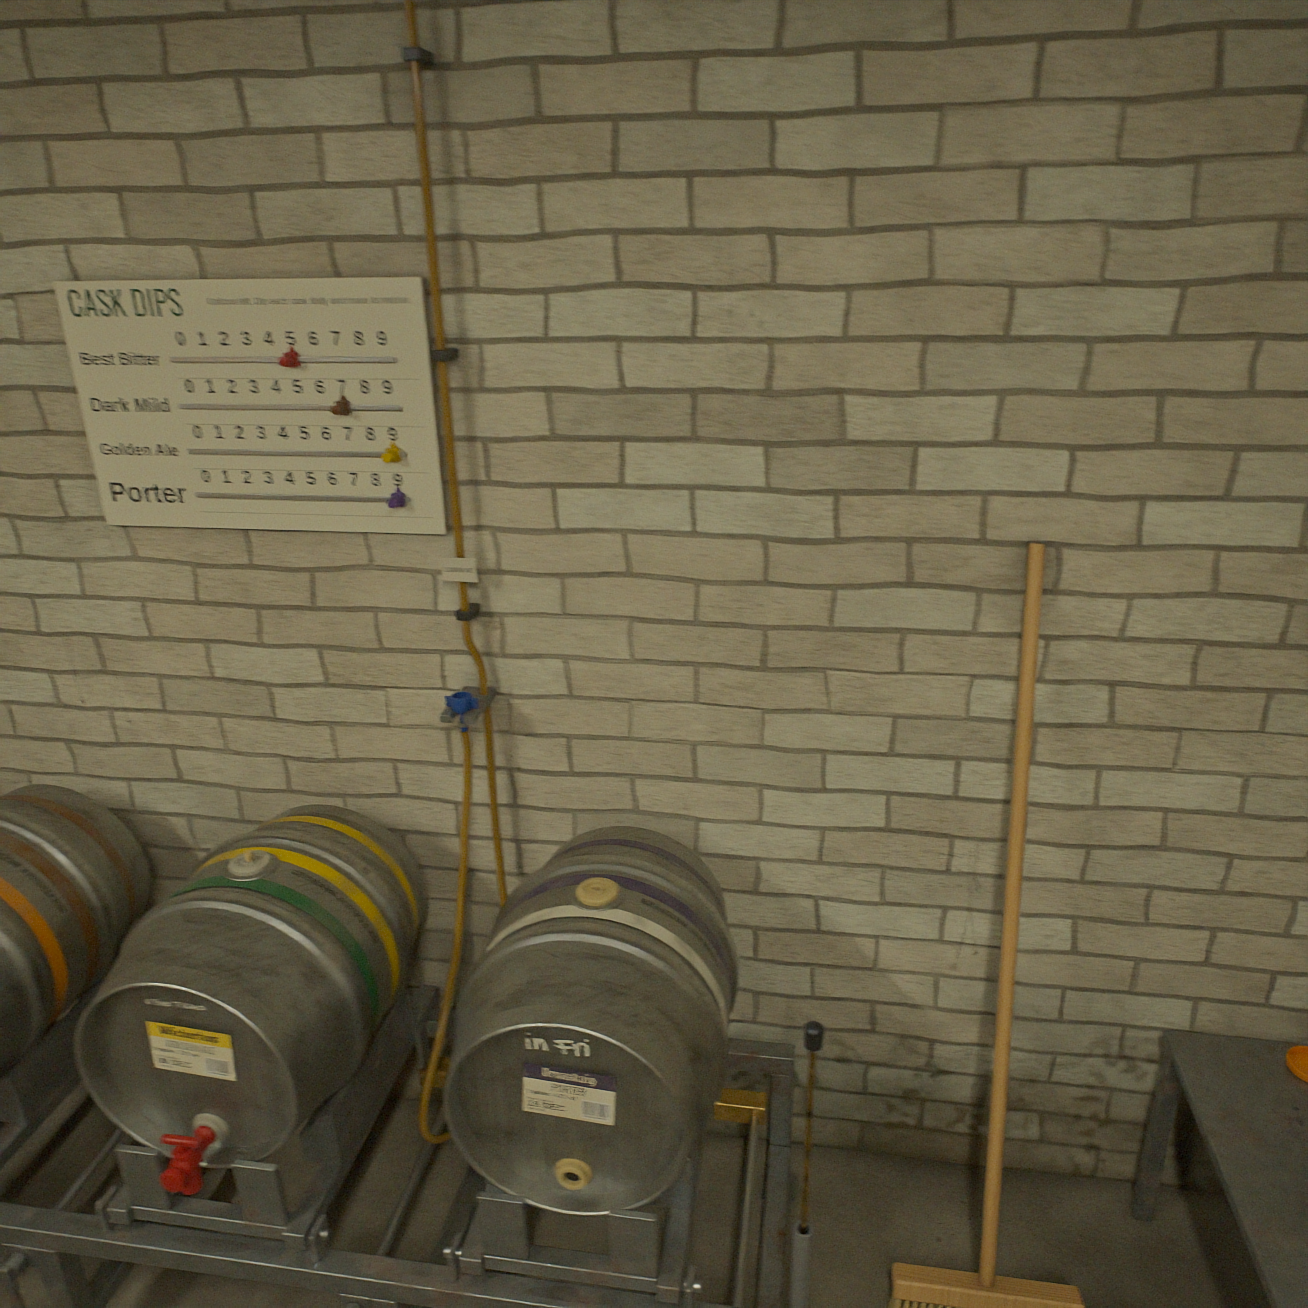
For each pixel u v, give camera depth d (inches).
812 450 62.20
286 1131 57.50
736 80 55.49
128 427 68.05
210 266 63.87
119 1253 60.98
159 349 65.67
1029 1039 75.66
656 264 59.65
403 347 63.10
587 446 64.32
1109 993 73.10
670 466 63.96
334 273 62.81
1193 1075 67.24
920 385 59.82
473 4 56.14
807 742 69.53
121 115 61.32
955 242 56.73
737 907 75.42
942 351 58.94
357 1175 80.86
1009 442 60.21
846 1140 82.07
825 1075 79.95
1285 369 56.47
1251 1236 56.40
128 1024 57.94
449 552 68.51
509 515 66.86
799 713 68.82
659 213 58.59
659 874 62.17
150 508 70.04
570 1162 56.28
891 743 68.57
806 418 61.55
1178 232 54.84
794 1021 78.47
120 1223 60.84
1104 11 51.75
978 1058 77.03
